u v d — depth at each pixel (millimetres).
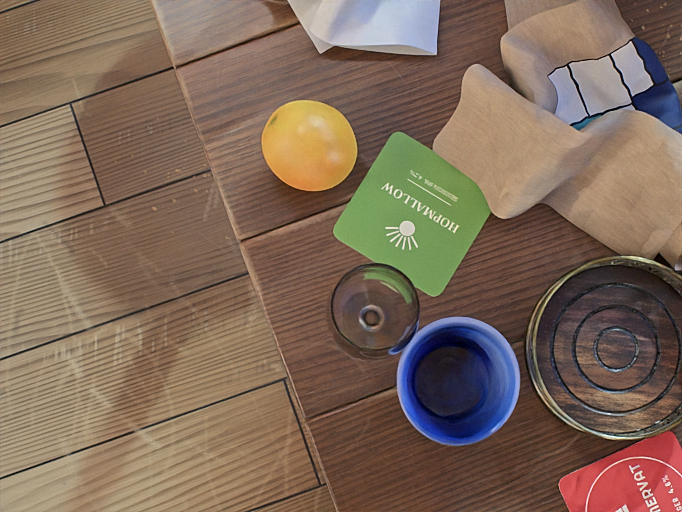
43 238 1773
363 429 1029
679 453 1027
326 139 983
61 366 1760
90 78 1791
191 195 1779
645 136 985
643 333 1020
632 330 1021
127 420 1754
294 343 1034
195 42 1053
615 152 1004
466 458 1027
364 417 1030
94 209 1777
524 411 1031
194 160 1783
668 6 1057
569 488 1024
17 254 1772
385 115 1049
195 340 1763
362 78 1052
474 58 1053
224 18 1055
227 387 1758
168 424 1754
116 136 1785
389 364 1033
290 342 1034
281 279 1038
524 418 1030
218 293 1768
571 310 1022
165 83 1791
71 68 1792
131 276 1770
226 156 1046
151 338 1763
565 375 1018
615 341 1020
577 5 998
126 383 1758
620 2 1057
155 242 1773
